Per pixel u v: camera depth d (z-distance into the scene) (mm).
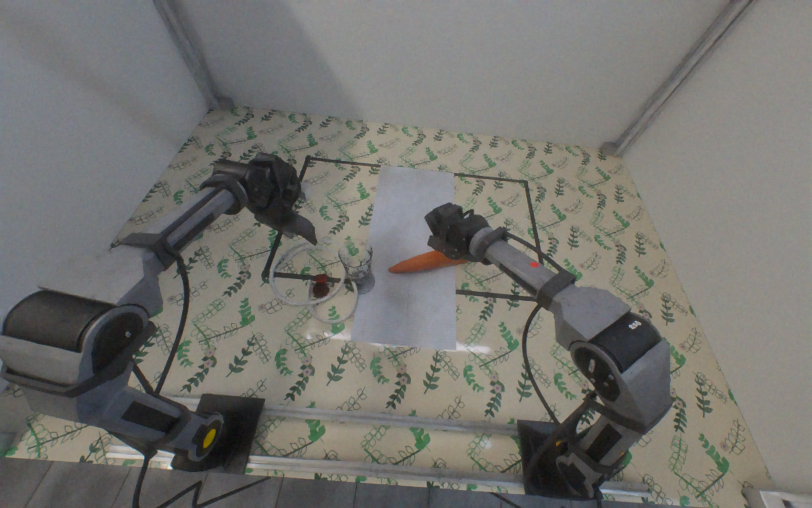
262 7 863
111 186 773
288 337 699
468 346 725
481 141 1151
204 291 741
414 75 998
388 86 1035
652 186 1014
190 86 1008
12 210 582
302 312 734
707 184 829
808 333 598
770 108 700
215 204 399
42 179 625
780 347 639
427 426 610
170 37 907
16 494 1094
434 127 1161
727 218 769
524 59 933
